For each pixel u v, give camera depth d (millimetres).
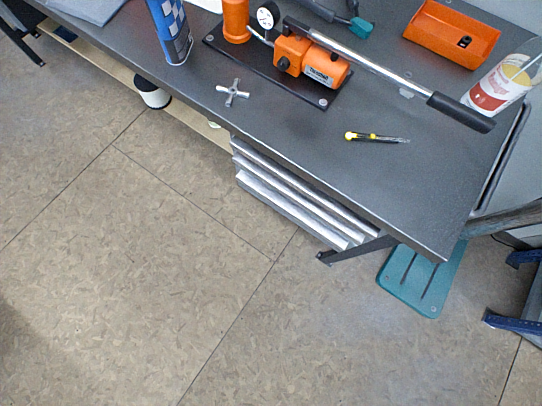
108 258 1324
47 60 1711
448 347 1226
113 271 1305
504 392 1173
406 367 1196
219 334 1225
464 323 1260
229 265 1326
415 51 637
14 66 1690
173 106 1347
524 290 1314
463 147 555
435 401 1157
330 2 684
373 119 573
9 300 1253
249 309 1263
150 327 1229
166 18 506
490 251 1372
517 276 1335
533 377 1193
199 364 1185
